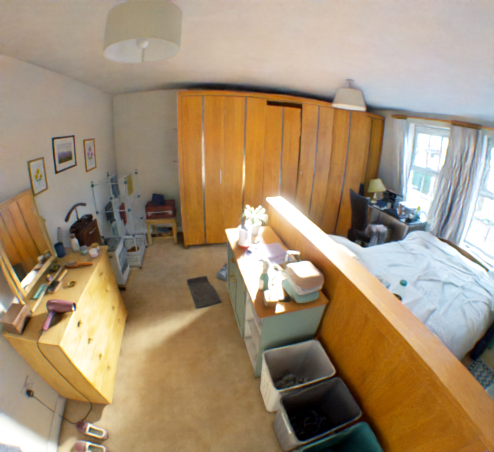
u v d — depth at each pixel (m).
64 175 1.628
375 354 0.807
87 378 0.884
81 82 1.699
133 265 2.797
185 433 0.986
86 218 1.842
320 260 1.348
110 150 2.884
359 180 3.288
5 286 0.789
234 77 2.331
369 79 1.683
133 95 2.821
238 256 1.678
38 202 1.232
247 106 2.709
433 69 0.935
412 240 2.305
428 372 0.492
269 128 2.885
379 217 3.714
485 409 0.216
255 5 0.737
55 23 0.547
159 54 0.855
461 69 0.725
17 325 0.681
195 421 1.083
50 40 0.682
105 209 2.566
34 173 1.154
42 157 1.229
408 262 1.858
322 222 3.680
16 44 0.538
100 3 0.537
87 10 0.554
